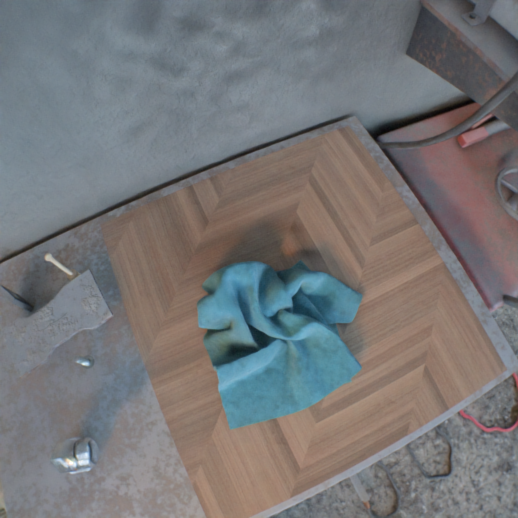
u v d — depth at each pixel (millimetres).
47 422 556
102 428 554
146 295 636
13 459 532
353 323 610
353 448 535
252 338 570
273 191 710
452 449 1211
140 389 578
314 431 547
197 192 713
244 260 657
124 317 625
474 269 729
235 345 584
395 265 647
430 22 584
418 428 541
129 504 508
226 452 537
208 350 594
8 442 542
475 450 1214
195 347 601
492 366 573
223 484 518
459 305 616
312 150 746
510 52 505
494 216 776
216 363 582
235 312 551
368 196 702
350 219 684
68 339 611
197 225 685
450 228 765
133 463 533
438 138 558
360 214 687
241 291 589
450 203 789
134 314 624
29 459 532
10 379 583
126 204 711
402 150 846
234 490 515
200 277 647
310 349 581
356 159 736
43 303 636
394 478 1194
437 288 629
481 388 563
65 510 503
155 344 603
